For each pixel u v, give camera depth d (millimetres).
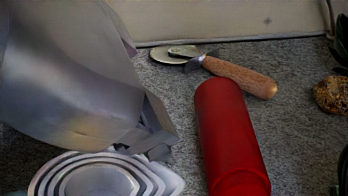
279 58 785
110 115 235
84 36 240
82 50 232
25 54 205
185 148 600
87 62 230
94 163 464
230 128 537
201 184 551
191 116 654
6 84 205
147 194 431
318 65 770
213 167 504
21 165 569
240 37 831
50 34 218
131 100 249
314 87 668
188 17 805
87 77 226
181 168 571
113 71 244
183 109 666
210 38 824
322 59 785
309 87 718
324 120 654
